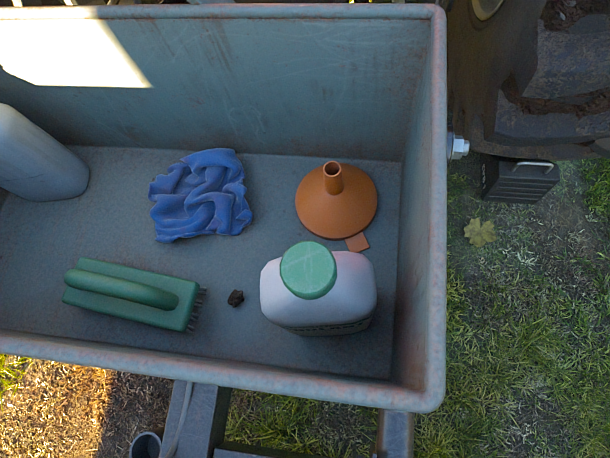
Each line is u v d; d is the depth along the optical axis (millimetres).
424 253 272
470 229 1086
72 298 475
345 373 453
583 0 464
